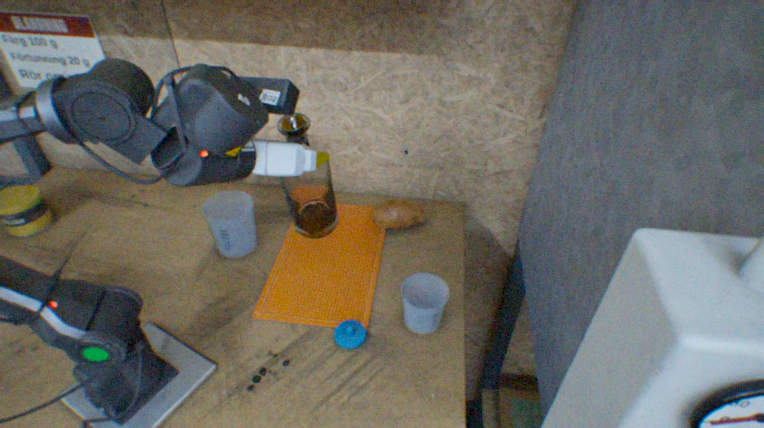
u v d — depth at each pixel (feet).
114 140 1.309
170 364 2.223
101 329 1.795
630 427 0.769
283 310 2.530
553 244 2.434
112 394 1.954
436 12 2.540
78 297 1.822
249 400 2.142
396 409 2.121
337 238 2.979
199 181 1.439
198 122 1.322
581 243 2.006
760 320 0.645
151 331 2.381
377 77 2.815
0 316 2.477
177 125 1.293
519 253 3.308
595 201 1.885
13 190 2.954
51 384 2.185
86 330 1.783
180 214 3.147
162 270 2.752
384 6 2.553
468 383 4.772
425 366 2.293
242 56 2.835
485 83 2.758
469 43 2.623
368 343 2.388
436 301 2.609
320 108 2.993
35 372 2.230
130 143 1.328
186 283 2.678
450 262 2.845
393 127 3.017
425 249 2.929
